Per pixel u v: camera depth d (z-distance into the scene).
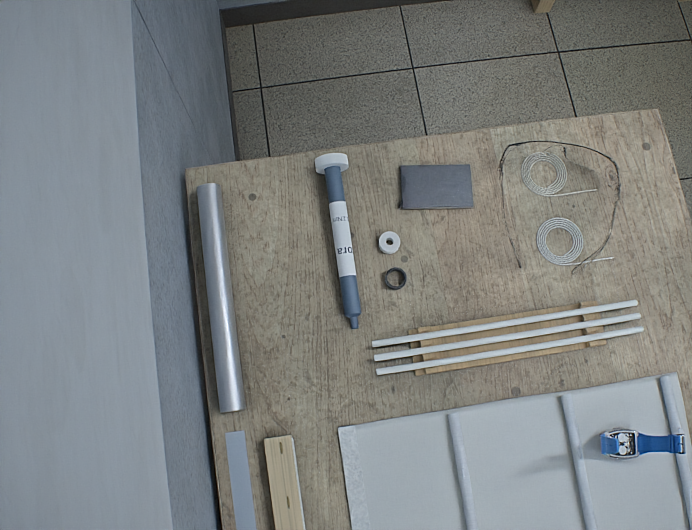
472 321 0.881
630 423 0.855
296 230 0.915
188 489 0.725
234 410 0.857
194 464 0.773
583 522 0.825
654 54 1.939
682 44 1.949
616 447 0.743
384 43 1.937
